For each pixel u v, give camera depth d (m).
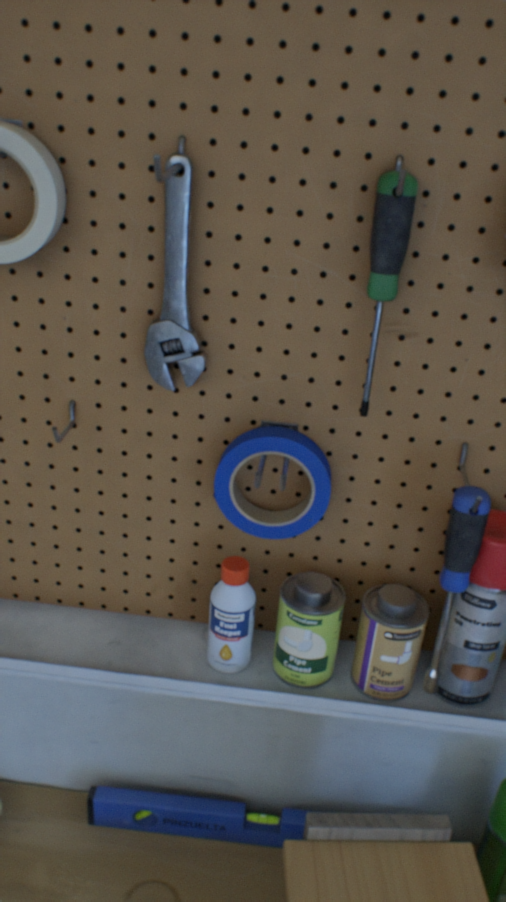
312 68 0.655
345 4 0.631
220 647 0.863
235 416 0.813
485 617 0.800
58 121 0.695
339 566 0.889
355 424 0.804
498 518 0.799
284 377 0.788
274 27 0.644
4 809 1.107
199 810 1.066
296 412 0.804
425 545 0.864
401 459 0.818
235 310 0.760
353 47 0.645
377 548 0.872
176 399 0.811
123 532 0.896
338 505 0.851
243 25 0.645
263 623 0.938
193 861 1.060
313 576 0.848
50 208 0.694
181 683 0.849
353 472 0.830
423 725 0.843
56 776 1.137
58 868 1.040
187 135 0.690
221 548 0.893
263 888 1.035
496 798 0.952
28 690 1.061
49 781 1.144
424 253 0.717
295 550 0.884
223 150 0.692
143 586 0.930
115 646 0.904
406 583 0.891
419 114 0.664
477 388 0.773
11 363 0.810
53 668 0.857
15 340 0.798
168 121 0.686
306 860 0.791
